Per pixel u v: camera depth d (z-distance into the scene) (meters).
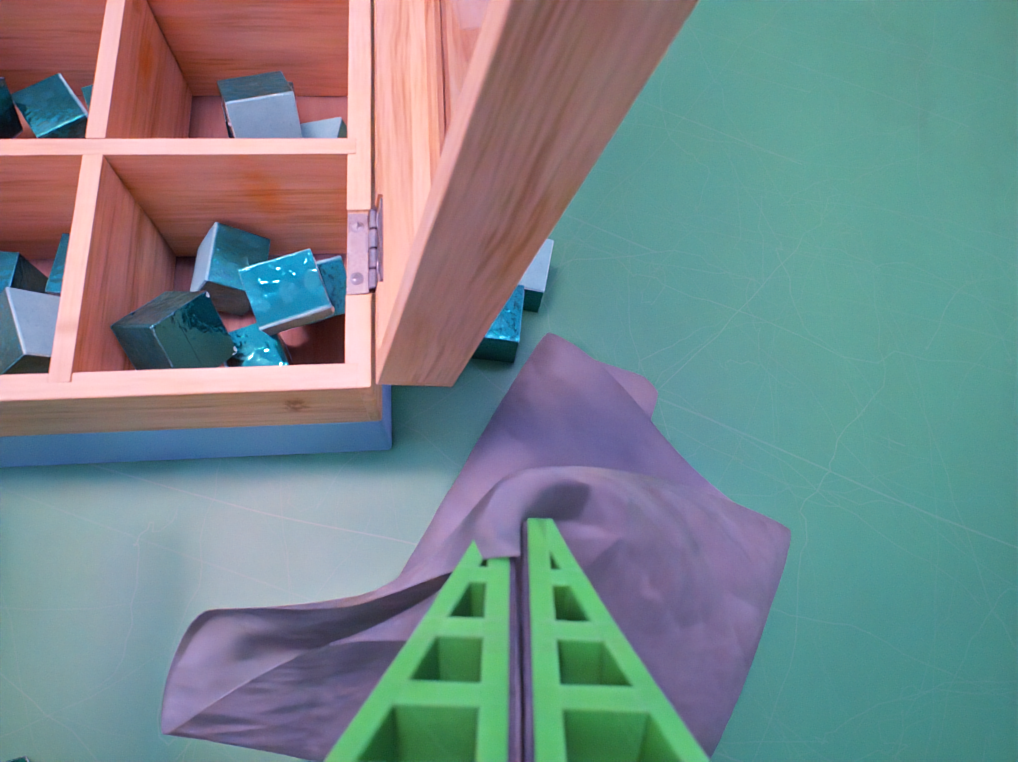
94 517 0.243
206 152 0.214
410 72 0.223
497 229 0.123
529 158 0.105
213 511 0.247
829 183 0.314
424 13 0.233
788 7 0.347
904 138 0.326
